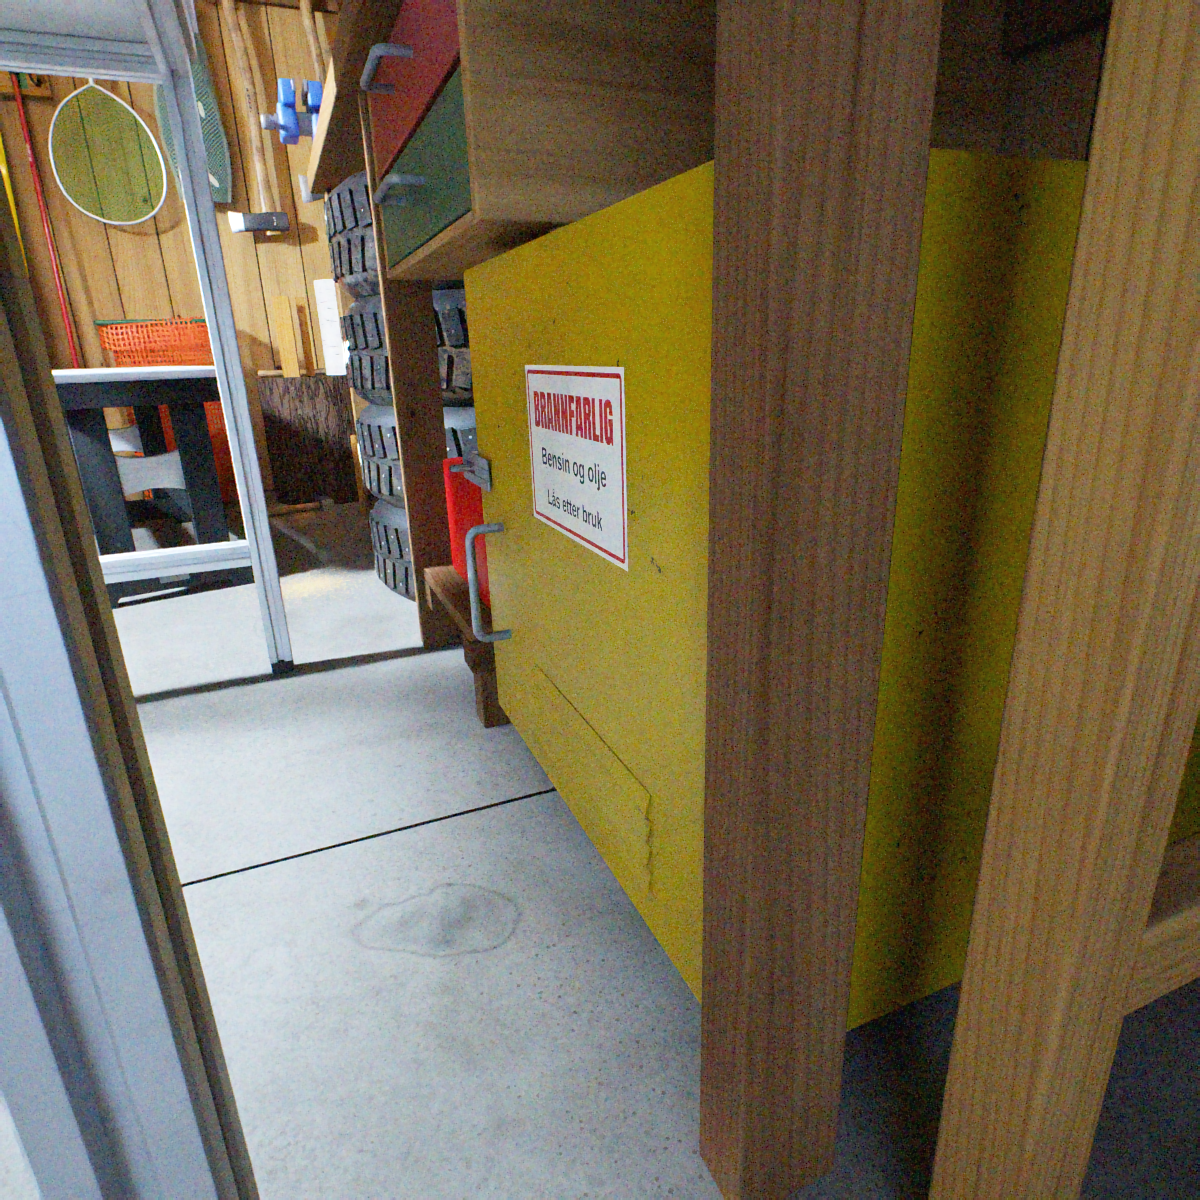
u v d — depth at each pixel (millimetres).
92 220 2431
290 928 667
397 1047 549
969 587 437
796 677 330
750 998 379
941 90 760
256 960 632
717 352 313
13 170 2323
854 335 292
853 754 358
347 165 1466
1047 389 417
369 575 1727
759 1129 413
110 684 160
